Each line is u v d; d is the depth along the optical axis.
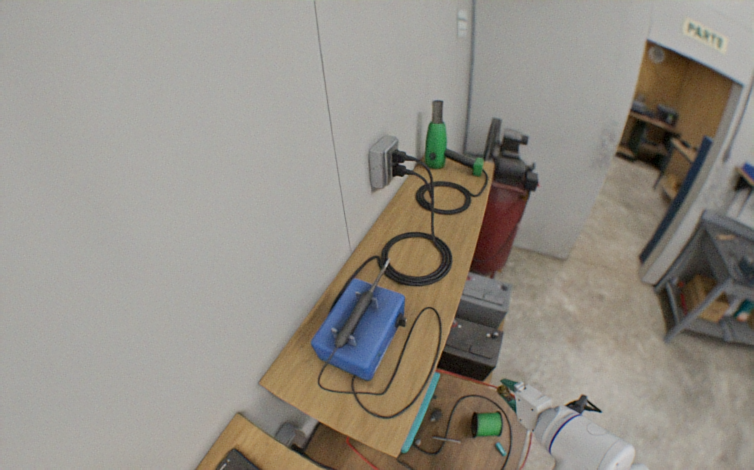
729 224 1.106
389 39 0.568
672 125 3.034
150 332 0.242
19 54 0.071
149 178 0.215
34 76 0.090
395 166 0.672
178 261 0.267
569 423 0.350
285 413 0.566
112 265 0.194
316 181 0.478
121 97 0.165
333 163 0.511
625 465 0.226
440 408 0.780
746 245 0.970
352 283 0.524
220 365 0.354
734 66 0.594
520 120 1.772
